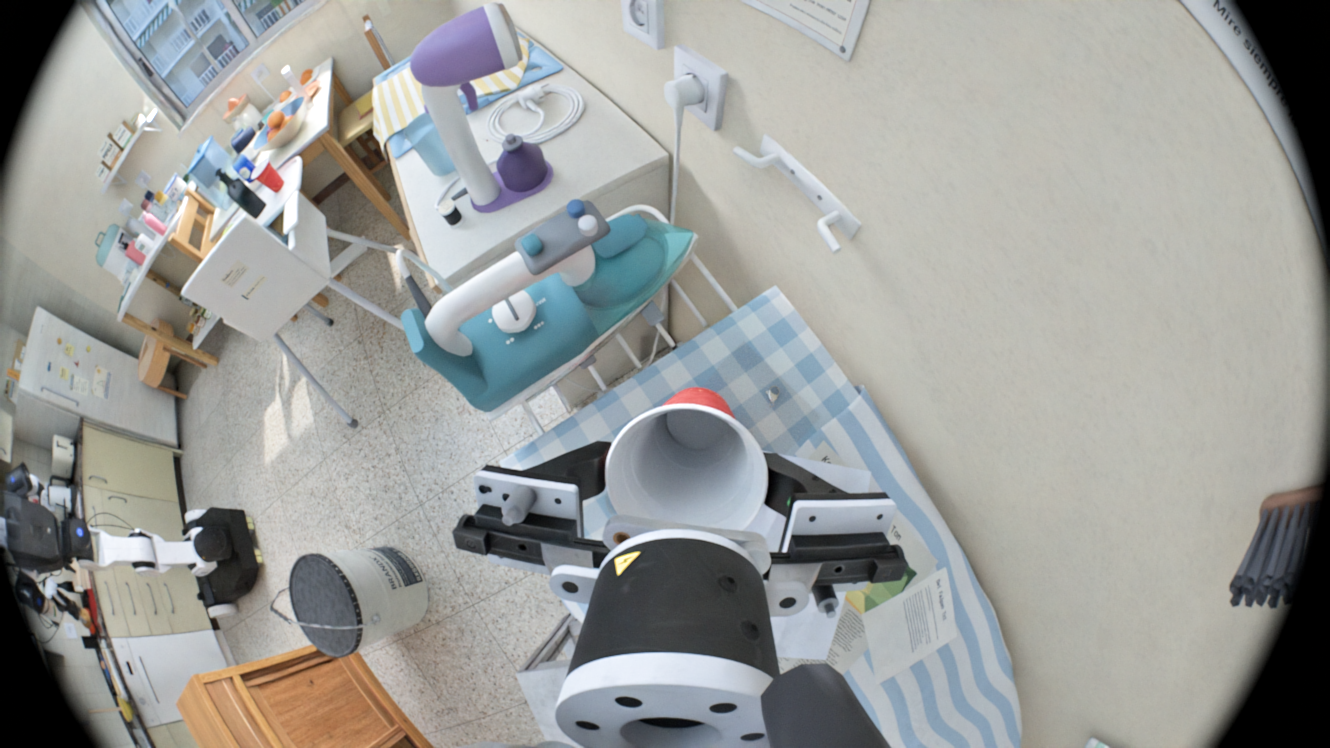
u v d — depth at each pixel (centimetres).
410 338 28.1
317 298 139.6
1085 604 18.7
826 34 21.3
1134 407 12.7
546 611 108.9
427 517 118.5
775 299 43.4
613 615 8.3
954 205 22.0
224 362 141.1
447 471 123.6
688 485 24.5
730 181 47.6
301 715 53.3
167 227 73.8
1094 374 15.8
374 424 129.1
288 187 77.8
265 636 95.4
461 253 50.3
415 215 53.3
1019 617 30.3
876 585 33.2
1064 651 21.5
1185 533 7.5
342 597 73.7
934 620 31.0
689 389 27.4
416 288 29.6
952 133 18.6
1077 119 9.8
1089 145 10.0
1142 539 12.1
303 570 75.2
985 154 17.2
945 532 34.1
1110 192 10.1
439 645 103.5
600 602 9.2
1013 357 23.0
